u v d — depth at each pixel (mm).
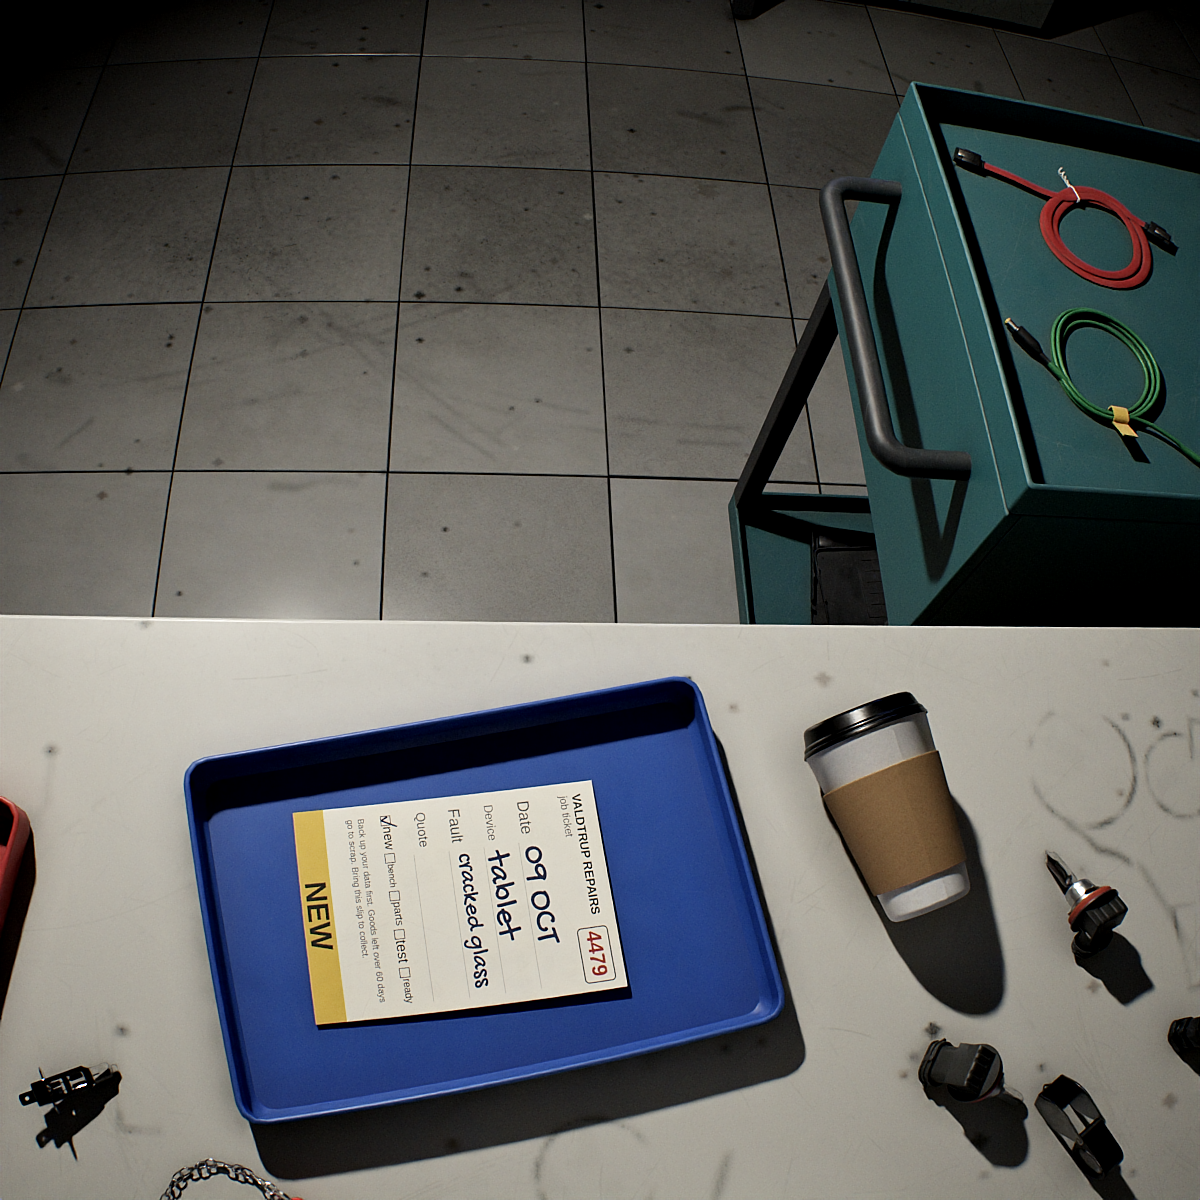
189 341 1607
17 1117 470
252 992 512
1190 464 742
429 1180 489
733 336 1724
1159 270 823
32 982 499
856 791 543
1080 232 826
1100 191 844
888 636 636
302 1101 494
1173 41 2333
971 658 637
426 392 1615
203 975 515
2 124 1764
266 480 1526
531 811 566
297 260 1691
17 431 1512
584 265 1748
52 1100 458
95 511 1476
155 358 1588
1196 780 622
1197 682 650
